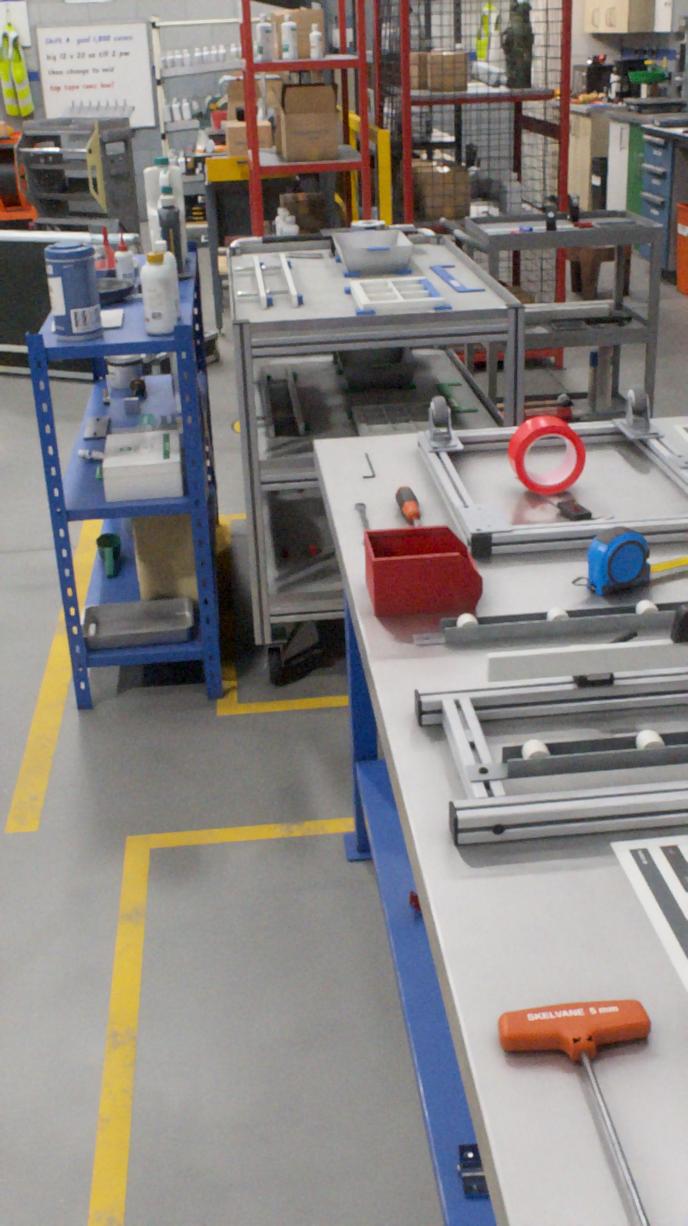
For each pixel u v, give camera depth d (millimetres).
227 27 10892
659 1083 892
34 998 2234
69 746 3028
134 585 3537
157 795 2819
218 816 2734
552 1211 798
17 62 10752
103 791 2842
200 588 3090
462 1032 947
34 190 8929
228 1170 1878
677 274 7667
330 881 2511
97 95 11001
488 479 2081
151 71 10960
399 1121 1951
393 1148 1904
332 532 1974
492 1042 935
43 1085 2045
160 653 3154
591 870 1119
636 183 8655
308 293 3275
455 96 5577
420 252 3795
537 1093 888
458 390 3583
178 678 3325
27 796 2833
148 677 3337
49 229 11290
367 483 2086
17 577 3991
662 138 7665
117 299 3250
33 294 6056
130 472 2999
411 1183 1844
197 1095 2015
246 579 3905
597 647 1326
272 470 3004
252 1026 2152
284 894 2479
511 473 2104
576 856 1139
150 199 3748
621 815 1175
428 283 3186
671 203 7662
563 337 4322
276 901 2460
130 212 8857
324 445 2283
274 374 3829
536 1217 795
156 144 11220
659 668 1340
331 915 2415
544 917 1063
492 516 1829
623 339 4344
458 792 1242
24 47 10805
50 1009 2207
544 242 4189
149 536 3273
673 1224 785
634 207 8739
